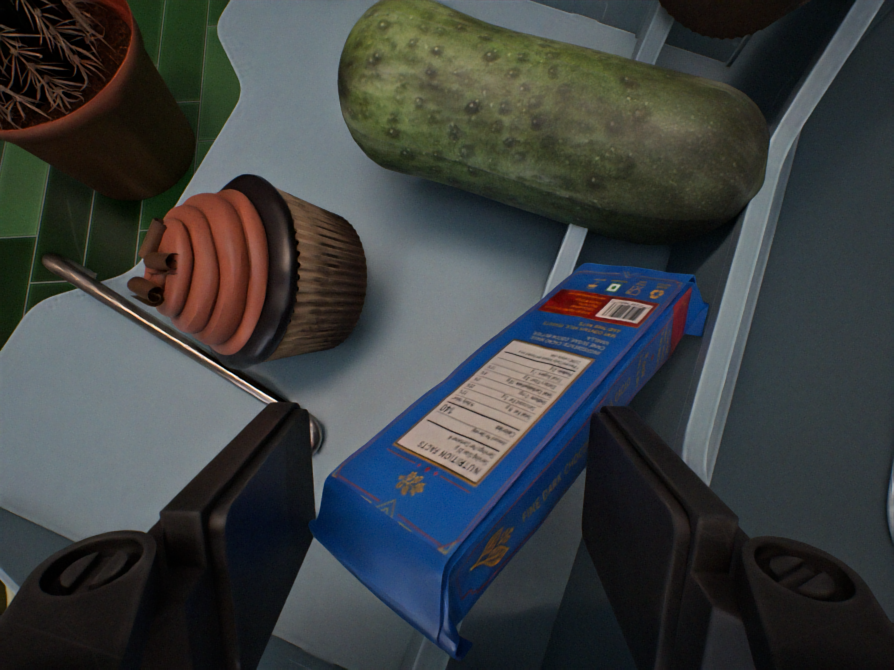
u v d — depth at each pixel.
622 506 0.079
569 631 0.156
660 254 0.210
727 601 0.056
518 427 0.091
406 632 0.173
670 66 0.235
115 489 0.185
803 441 0.145
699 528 0.059
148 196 0.355
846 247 0.161
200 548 0.059
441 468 0.085
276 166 0.221
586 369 0.102
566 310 0.126
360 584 0.177
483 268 0.209
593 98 0.133
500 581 0.177
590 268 0.145
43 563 0.053
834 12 0.140
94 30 0.291
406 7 0.142
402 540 0.076
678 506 0.063
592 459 0.096
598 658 0.129
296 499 0.089
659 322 0.116
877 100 0.176
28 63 0.247
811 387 0.151
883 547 0.107
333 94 0.231
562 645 0.158
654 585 0.066
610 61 0.137
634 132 0.131
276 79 0.233
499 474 0.082
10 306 0.337
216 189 0.218
